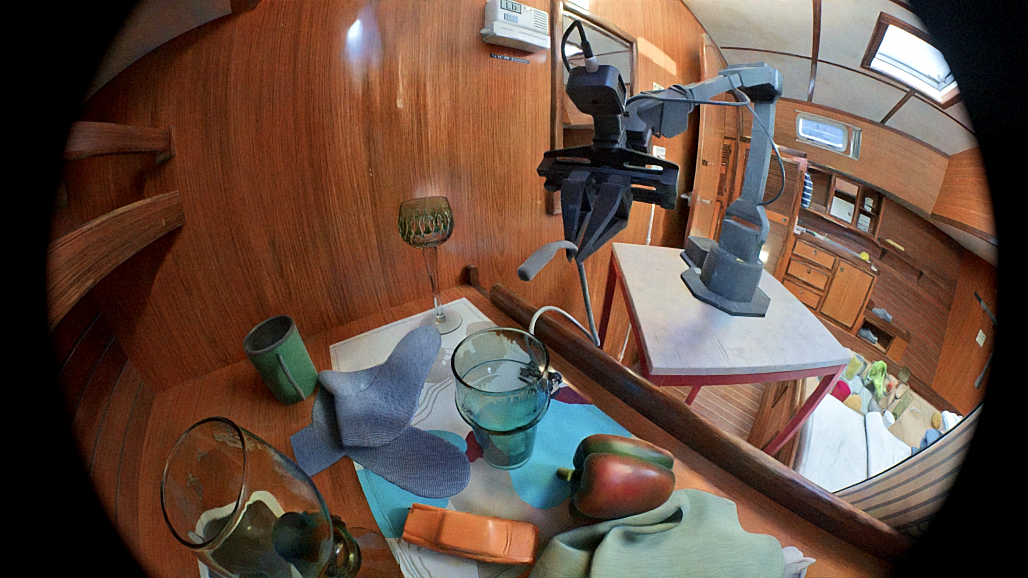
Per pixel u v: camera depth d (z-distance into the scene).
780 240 1.584
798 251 1.438
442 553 0.142
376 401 0.273
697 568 0.076
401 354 0.355
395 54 0.299
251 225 0.265
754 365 0.285
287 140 0.260
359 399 0.264
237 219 0.246
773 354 0.296
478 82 0.402
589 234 0.234
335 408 0.239
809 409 0.310
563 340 0.353
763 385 1.185
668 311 0.417
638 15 0.538
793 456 0.380
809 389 0.614
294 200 0.301
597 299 0.909
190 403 0.182
